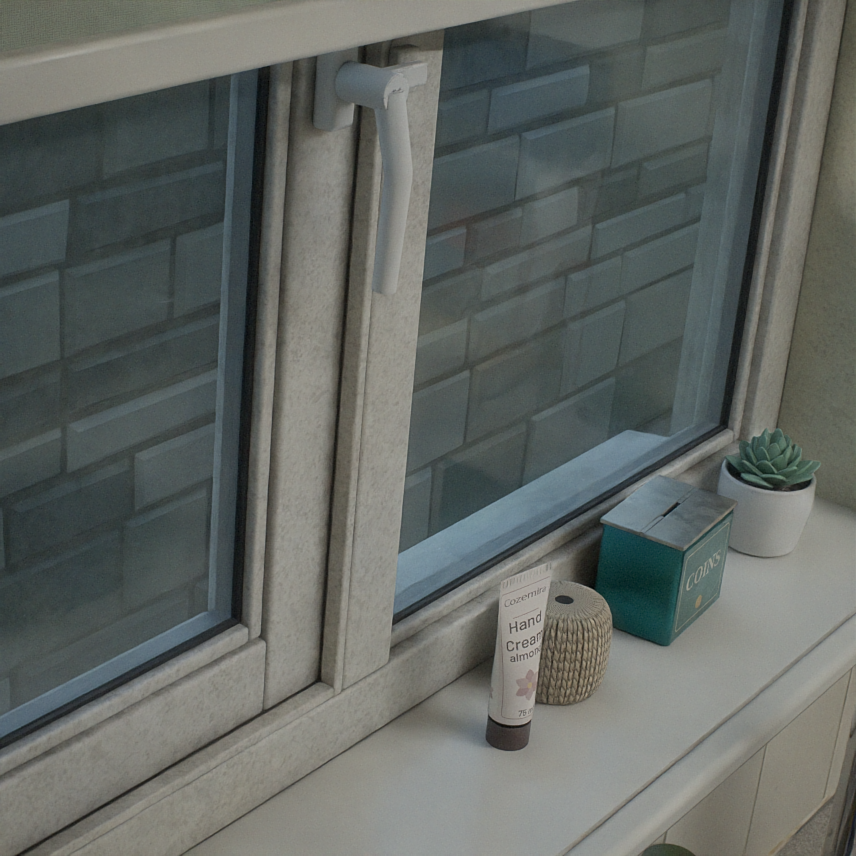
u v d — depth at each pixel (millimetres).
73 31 739
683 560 1429
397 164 1053
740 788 1429
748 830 1481
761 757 1445
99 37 743
